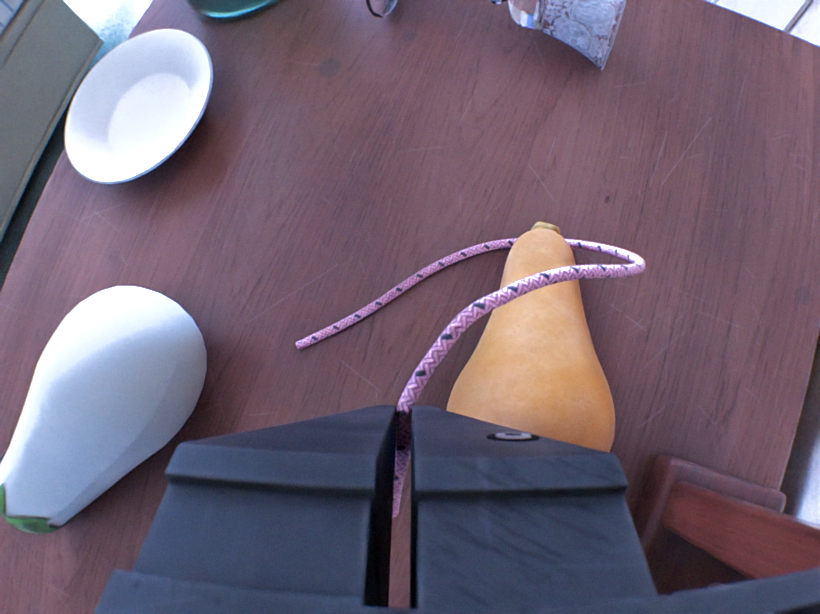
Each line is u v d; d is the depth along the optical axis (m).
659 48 0.263
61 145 1.344
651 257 0.241
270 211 0.267
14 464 0.196
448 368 0.242
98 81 0.279
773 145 0.245
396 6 0.286
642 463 0.223
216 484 0.055
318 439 0.070
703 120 0.252
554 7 0.231
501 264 0.248
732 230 0.239
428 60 0.275
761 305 0.230
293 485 0.054
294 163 0.271
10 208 1.230
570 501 0.055
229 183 0.273
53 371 0.182
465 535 0.052
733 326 0.230
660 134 0.253
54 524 0.216
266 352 0.252
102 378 0.182
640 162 0.251
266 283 0.259
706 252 0.238
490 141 0.261
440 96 0.270
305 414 0.244
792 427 0.217
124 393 0.187
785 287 0.230
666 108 0.255
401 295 0.251
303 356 0.250
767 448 0.217
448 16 0.280
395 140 0.267
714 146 0.248
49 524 0.214
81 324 0.188
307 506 0.054
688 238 0.241
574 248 0.236
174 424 0.212
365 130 0.270
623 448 0.226
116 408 0.186
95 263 0.274
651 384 0.230
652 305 0.237
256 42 0.292
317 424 0.089
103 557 0.240
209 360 0.255
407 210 0.259
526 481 0.056
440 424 0.096
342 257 0.258
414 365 0.244
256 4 0.299
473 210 0.255
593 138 0.256
